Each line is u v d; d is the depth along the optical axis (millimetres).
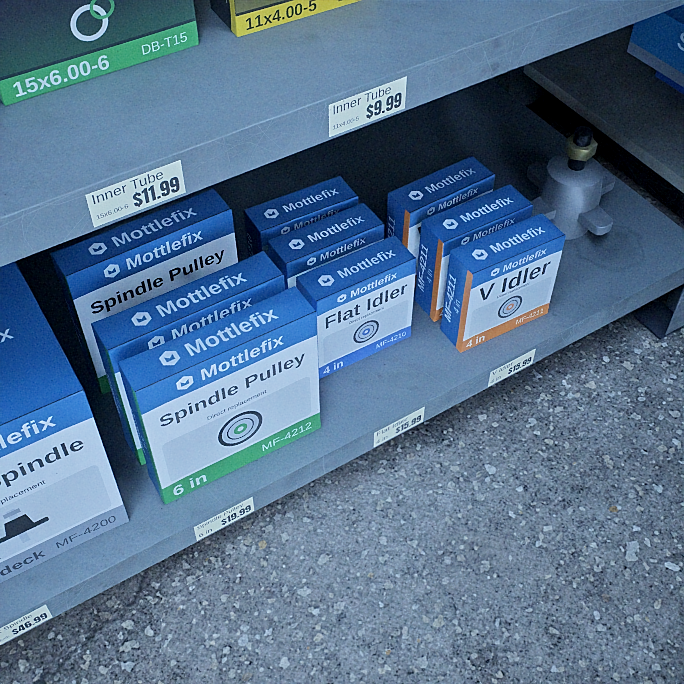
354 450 874
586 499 956
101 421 874
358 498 958
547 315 961
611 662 845
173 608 879
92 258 788
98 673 838
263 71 582
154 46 584
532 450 996
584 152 963
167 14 574
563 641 858
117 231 810
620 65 1297
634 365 1073
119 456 848
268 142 561
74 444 698
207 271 864
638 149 1181
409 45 601
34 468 691
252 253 930
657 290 1008
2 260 511
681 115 1221
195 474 809
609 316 985
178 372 706
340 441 859
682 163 1156
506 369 934
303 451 852
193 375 718
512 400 1040
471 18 623
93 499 756
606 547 921
